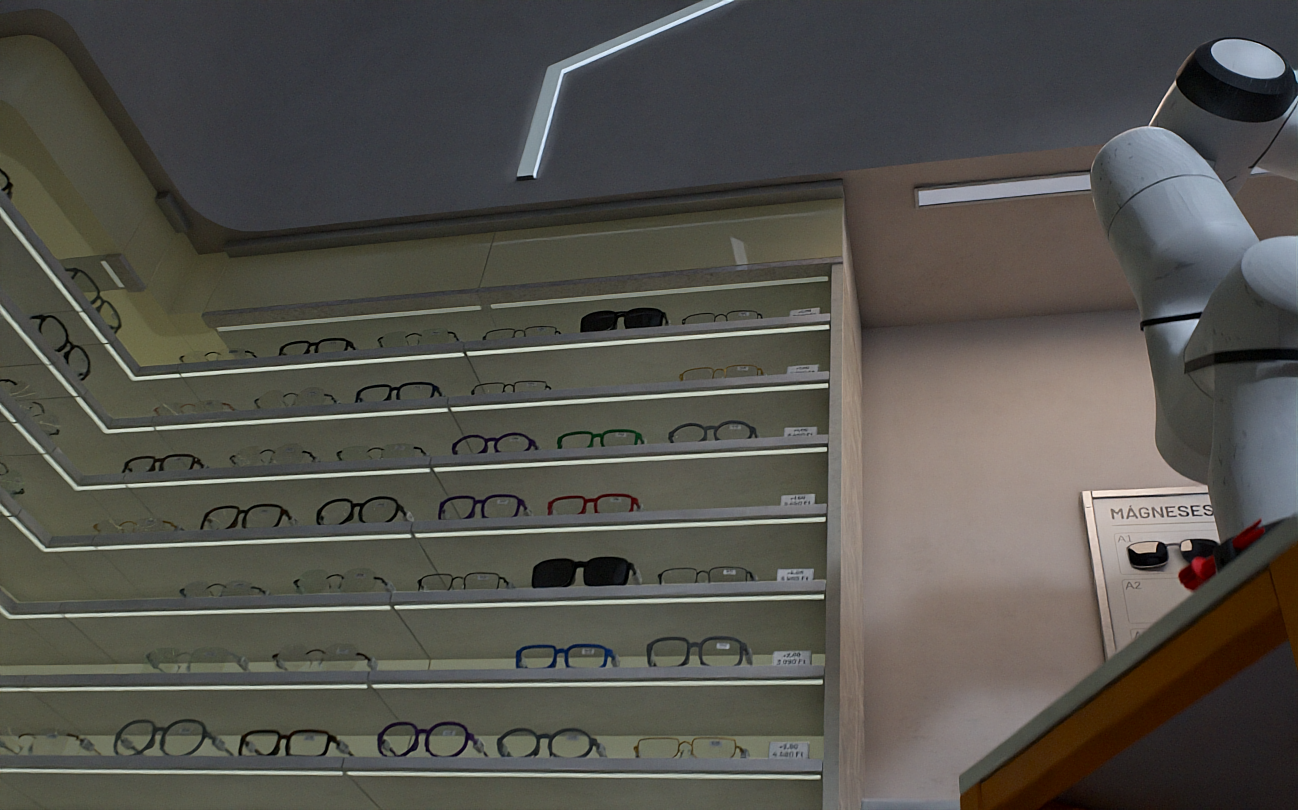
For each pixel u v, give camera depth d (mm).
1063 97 1982
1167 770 850
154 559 1857
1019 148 1921
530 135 2220
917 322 2220
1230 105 1146
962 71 2086
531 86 2344
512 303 2050
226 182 2270
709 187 2030
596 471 1770
